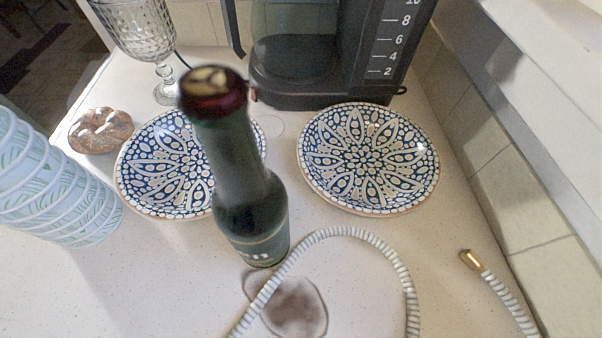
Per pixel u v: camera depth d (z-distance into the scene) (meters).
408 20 0.289
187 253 0.280
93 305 0.249
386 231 0.300
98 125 0.366
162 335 0.236
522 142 0.267
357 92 0.377
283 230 0.200
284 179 0.339
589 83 0.159
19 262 0.270
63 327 0.238
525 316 0.242
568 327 0.220
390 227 0.303
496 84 0.279
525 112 0.245
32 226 0.225
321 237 0.283
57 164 0.220
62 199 0.224
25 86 1.803
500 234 0.290
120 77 0.454
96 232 0.271
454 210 0.318
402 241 0.294
